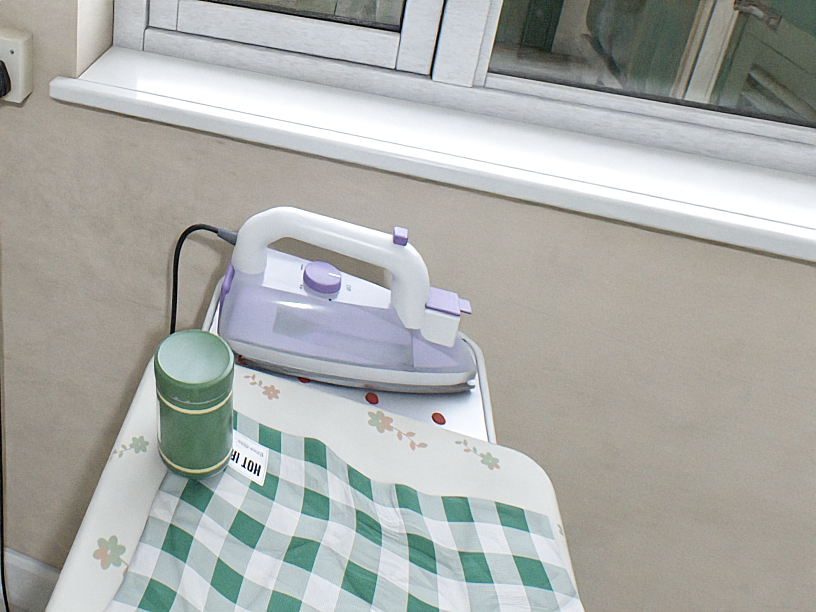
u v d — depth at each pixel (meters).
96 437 1.168
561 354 0.867
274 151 0.910
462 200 0.849
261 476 0.600
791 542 0.844
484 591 0.525
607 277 0.821
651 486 0.880
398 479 0.606
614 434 0.876
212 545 0.544
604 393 0.864
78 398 1.155
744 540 0.862
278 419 0.655
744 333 0.791
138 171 0.986
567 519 0.932
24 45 0.954
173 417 0.576
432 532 0.557
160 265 1.022
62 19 0.952
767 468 0.827
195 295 1.018
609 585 0.941
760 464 0.828
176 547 0.540
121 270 1.047
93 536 0.546
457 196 0.850
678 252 0.788
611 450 0.883
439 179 0.820
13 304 1.139
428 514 0.575
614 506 0.905
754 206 0.769
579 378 0.869
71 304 1.099
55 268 1.088
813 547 0.838
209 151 0.940
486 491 0.601
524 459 0.632
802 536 0.838
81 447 1.187
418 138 0.867
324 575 0.527
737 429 0.825
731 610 0.895
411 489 0.588
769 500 0.838
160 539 0.545
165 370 0.579
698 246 0.779
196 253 0.996
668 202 0.765
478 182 0.806
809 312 0.763
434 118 0.922
